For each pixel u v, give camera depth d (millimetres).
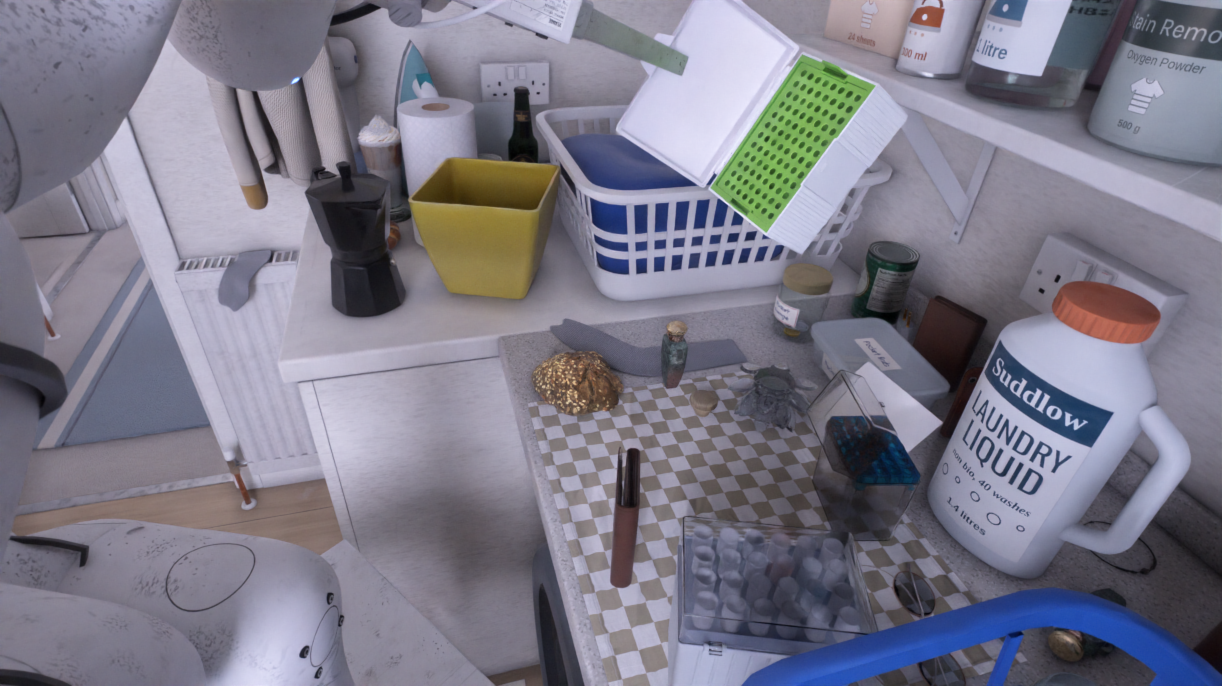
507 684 1426
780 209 488
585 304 1021
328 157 1137
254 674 334
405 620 671
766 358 918
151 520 1760
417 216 929
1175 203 381
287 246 1509
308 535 1737
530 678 1443
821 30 1154
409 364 928
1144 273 680
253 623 337
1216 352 631
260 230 1472
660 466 736
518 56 1409
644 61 496
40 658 241
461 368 956
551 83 1459
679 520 674
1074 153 435
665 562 631
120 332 2457
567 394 791
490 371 973
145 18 188
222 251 1476
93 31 179
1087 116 506
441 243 957
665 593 603
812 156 480
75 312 2573
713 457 751
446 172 1056
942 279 956
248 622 336
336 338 922
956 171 906
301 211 1473
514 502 1148
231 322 1478
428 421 995
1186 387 661
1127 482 718
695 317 1000
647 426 791
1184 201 376
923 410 730
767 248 1083
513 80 1406
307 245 1153
